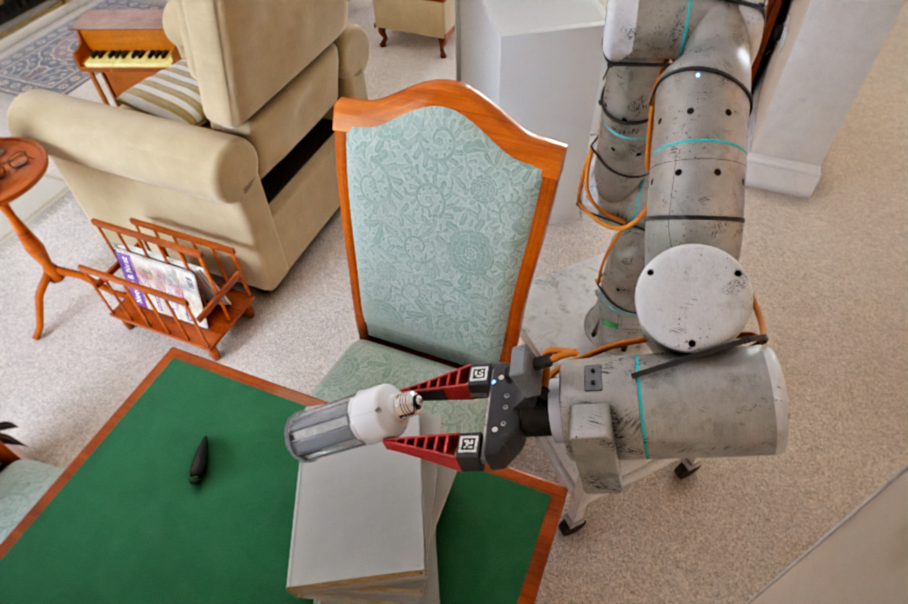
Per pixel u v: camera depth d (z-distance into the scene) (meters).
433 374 1.334
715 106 0.672
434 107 1.077
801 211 2.402
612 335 1.323
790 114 2.257
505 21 1.847
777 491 1.668
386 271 1.272
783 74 2.169
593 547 1.581
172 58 2.449
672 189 0.675
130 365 1.985
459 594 0.857
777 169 2.413
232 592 0.865
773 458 1.731
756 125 2.483
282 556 0.896
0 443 1.245
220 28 1.469
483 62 2.163
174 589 0.869
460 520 0.925
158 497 0.958
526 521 0.922
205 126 2.047
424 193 1.141
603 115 0.945
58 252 2.335
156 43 2.513
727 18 0.710
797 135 2.301
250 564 0.889
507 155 1.069
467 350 1.328
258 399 1.071
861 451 1.739
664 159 0.691
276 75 1.754
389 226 1.208
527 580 0.868
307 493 0.763
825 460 1.724
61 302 2.169
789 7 2.531
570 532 1.587
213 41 1.486
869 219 2.364
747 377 0.524
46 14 3.563
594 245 2.302
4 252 2.341
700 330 0.543
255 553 0.899
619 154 0.969
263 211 1.921
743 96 0.685
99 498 0.959
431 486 0.807
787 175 2.412
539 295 1.461
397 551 0.698
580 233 2.346
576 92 1.972
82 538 0.919
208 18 1.440
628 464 1.493
